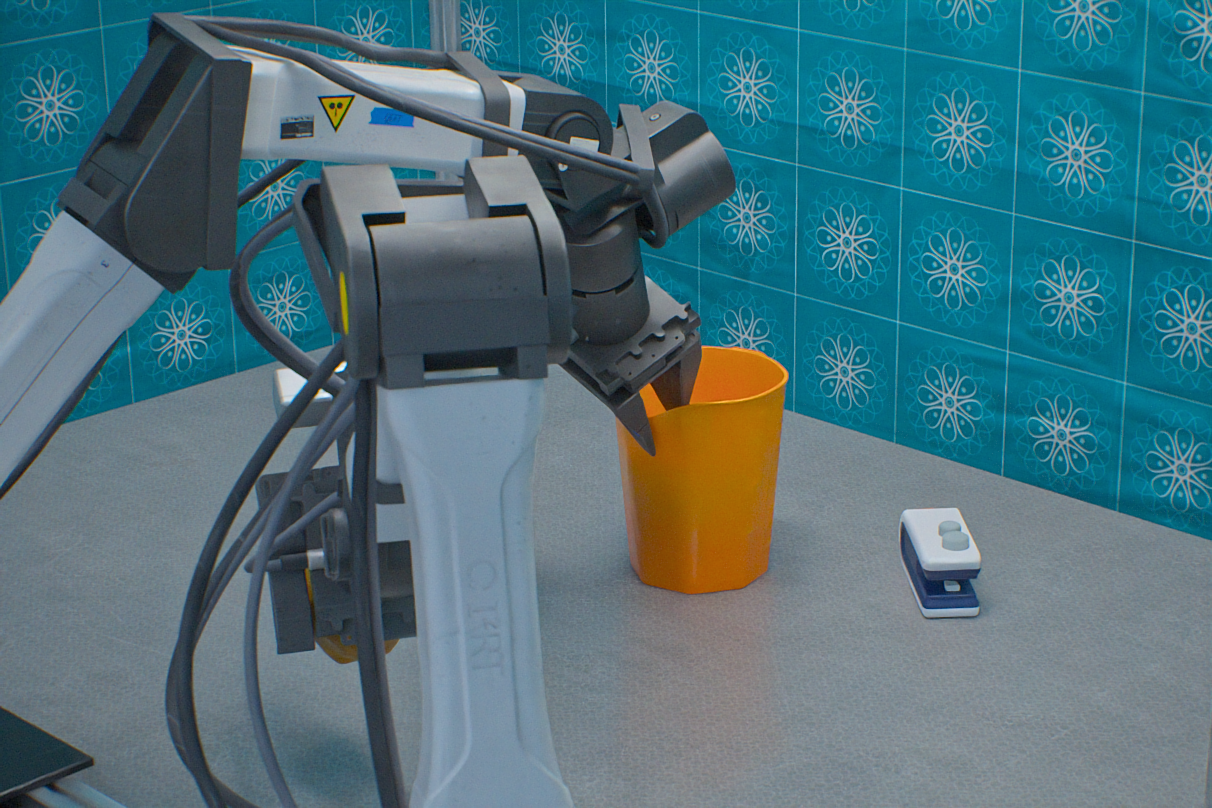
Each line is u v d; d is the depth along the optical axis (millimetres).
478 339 1078
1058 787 1560
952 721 1642
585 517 1961
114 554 1903
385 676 1163
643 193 1608
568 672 1713
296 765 1595
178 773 1586
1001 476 2032
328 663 1729
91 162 1511
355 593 1152
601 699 1676
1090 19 1858
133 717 1657
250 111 1483
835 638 1758
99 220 1458
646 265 2246
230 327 2257
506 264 1081
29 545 1920
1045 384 1977
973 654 1733
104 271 1471
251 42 1499
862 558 1884
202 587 1111
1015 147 1936
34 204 2085
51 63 2062
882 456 2074
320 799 1554
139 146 1472
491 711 1099
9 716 1577
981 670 1710
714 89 2134
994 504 1978
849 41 2020
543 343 1083
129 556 1899
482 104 1558
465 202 1183
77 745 1622
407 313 1071
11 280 2088
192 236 1477
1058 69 1889
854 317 2094
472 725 1098
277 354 1321
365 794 1560
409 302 1072
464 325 1076
